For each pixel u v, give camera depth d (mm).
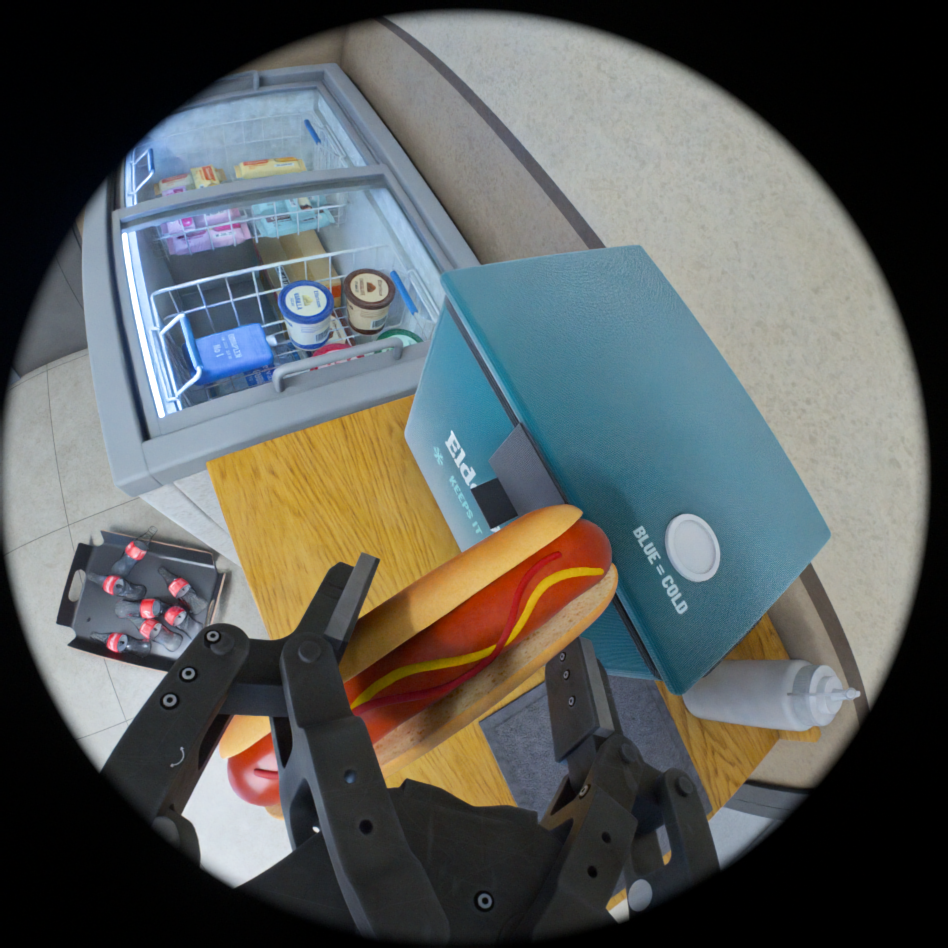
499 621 122
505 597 125
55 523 1050
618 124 409
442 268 680
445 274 266
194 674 74
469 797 358
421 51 621
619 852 73
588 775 97
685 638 219
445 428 352
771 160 297
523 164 553
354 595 112
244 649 84
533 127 509
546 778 378
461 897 61
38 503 1049
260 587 375
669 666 211
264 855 920
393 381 557
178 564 1120
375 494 437
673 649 215
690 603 228
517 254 641
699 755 430
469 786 361
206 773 960
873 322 282
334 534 411
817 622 417
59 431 1137
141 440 440
